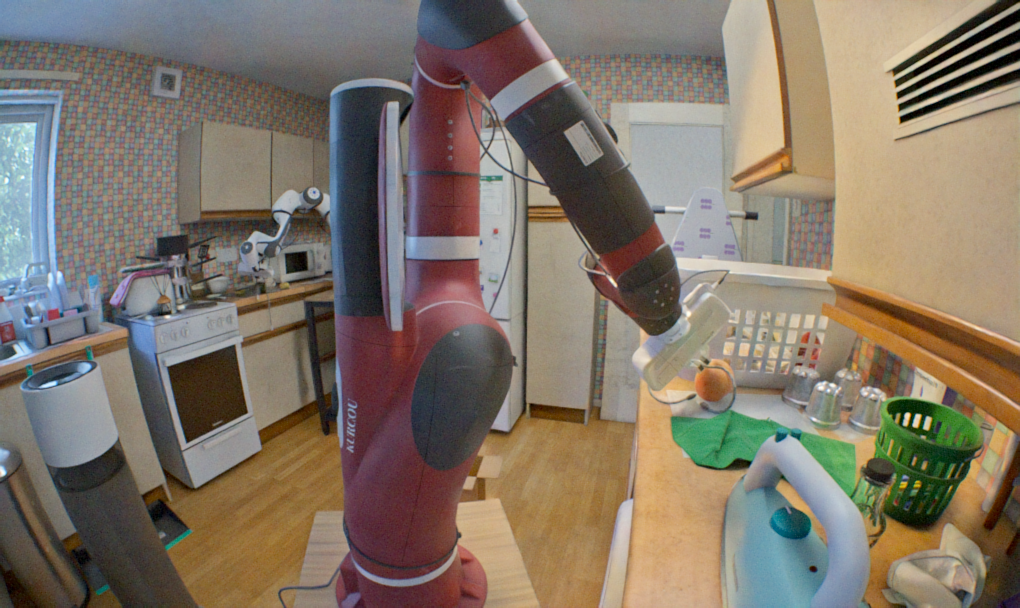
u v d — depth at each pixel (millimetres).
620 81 2293
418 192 526
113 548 601
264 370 2121
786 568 229
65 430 535
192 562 1151
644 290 466
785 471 285
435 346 387
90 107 1222
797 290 677
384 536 372
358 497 380
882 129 245
